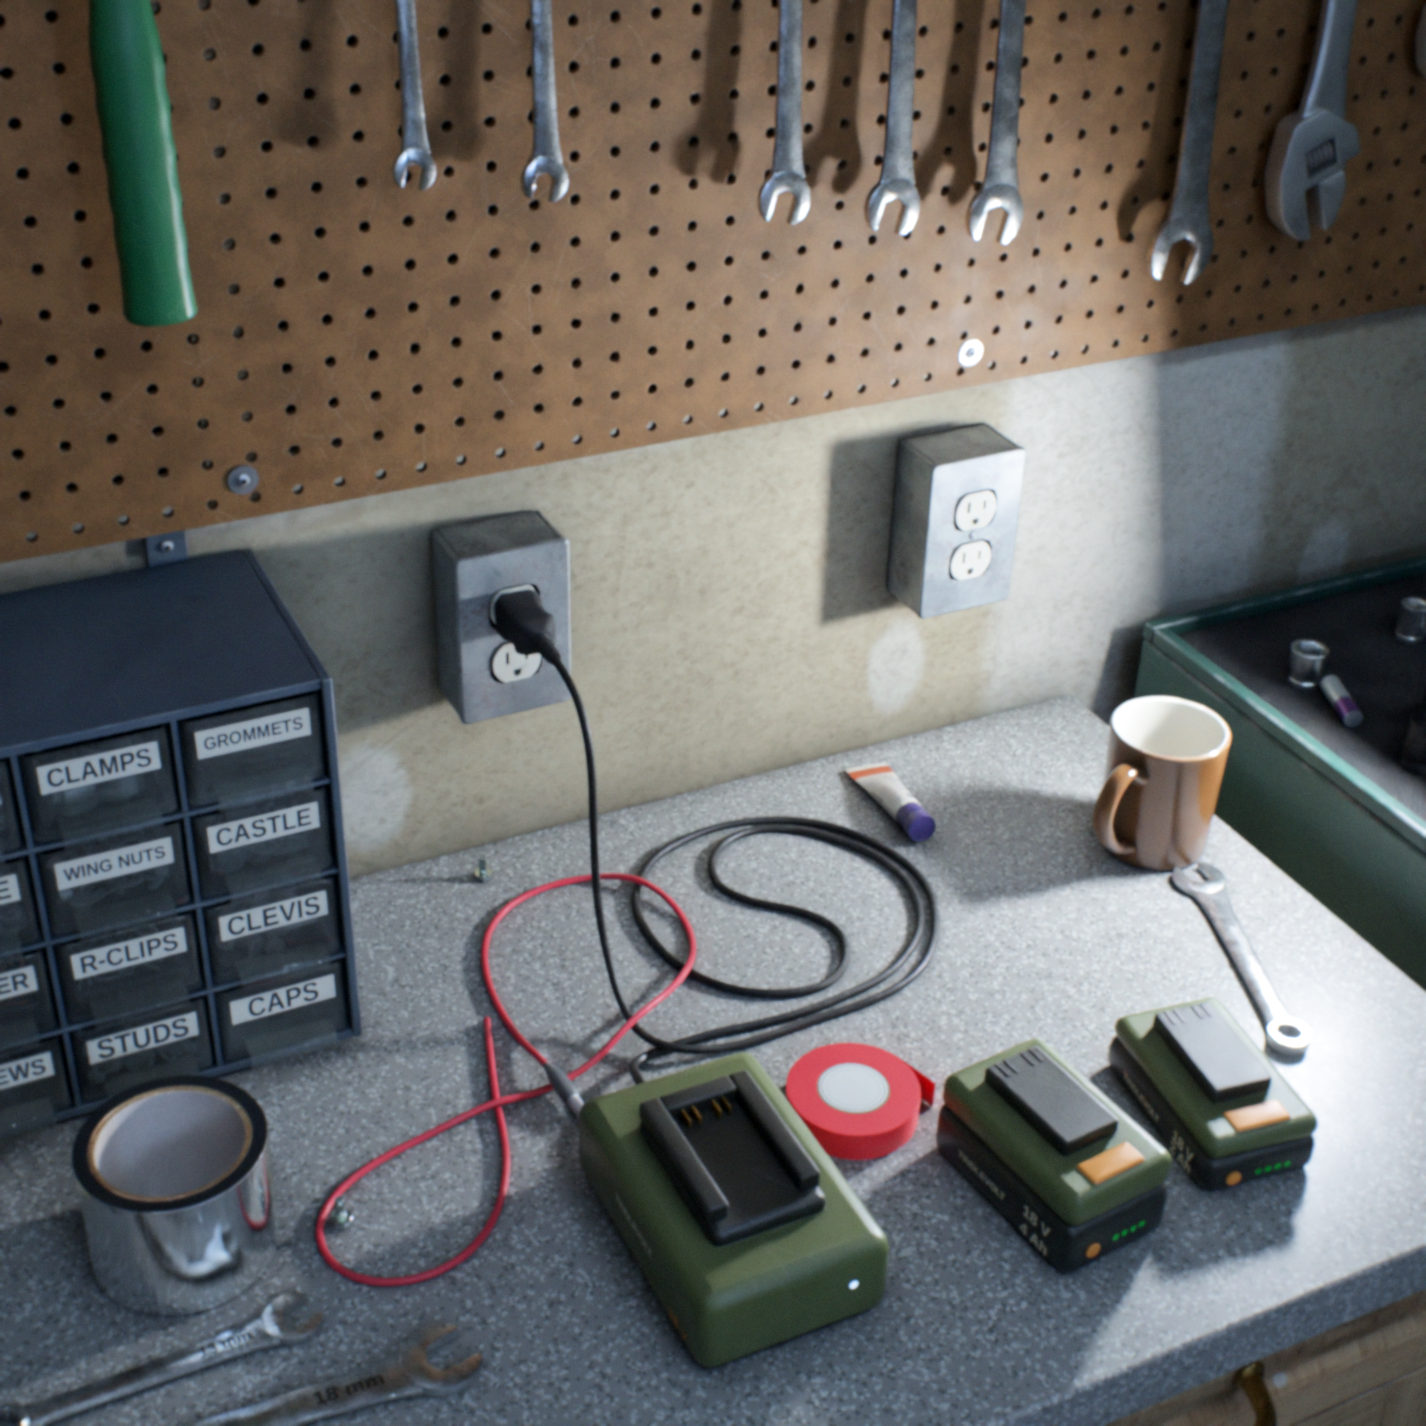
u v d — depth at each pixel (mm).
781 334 1280
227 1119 1080
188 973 1151
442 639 1292
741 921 1333
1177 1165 1151
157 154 992
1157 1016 1187
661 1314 1052
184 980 1152
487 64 1109
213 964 1176
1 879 1061
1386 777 1389
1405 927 1352
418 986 1270
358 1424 989
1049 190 1317
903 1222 1110
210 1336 1033
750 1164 1057
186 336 1109
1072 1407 1021
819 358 1302
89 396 1102
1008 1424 1002
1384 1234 1110
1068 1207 1054
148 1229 1009
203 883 1140
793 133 1187
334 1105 1178
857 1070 1185
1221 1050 1162
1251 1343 1070
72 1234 1089
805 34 1185
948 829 1427
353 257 1129
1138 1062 1181
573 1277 1072
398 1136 1158
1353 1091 1207
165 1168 1103
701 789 1463
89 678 1083
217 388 1132
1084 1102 1097
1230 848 1415
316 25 1058
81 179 1044
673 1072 1208
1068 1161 1073
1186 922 1342
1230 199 1388
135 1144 1082
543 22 1093
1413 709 1466
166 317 1030
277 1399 993
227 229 1090
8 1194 1113
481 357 1195
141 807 1085
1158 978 1292
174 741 1067
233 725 1077
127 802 1088
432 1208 1111
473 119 1121
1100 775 1489
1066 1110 1092
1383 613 1587
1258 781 1462
